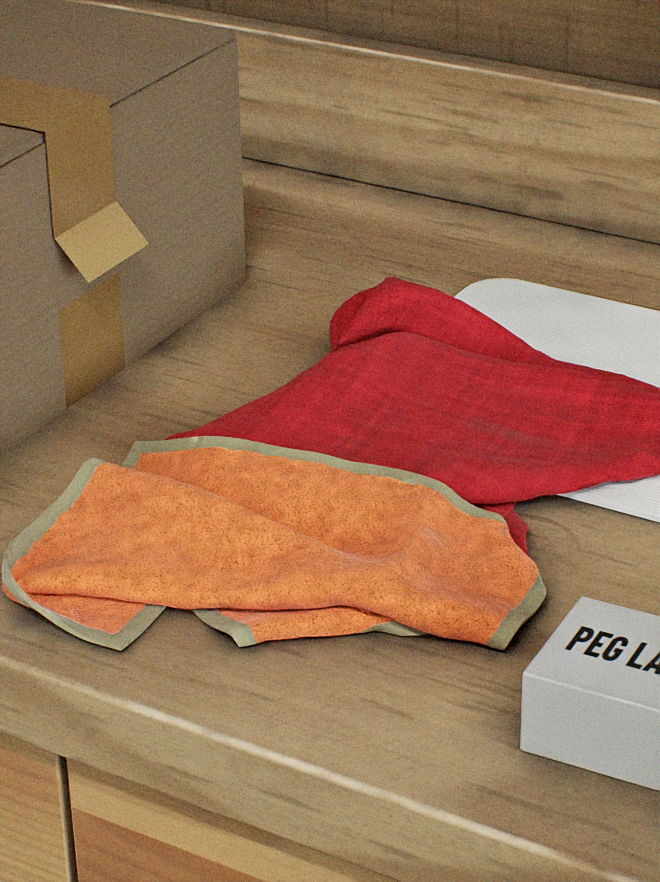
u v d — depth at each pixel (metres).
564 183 1.169
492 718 0.792
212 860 0.836
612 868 0.718
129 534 0.878
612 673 0.756
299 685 0.812
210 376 1.032
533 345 1.048
